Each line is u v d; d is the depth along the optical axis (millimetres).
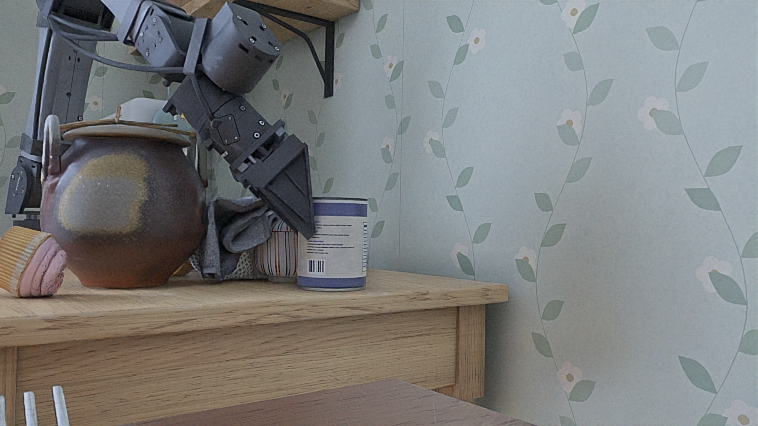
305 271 678
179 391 569
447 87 920
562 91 762
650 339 664
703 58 630
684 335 636
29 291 566
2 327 460
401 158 998
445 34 927
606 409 702
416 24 980
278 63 1328
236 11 648
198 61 694
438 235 925
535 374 780
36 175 855
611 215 705
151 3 718
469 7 890
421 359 743
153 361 555
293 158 653
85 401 522
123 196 630
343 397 233
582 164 736
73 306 524
